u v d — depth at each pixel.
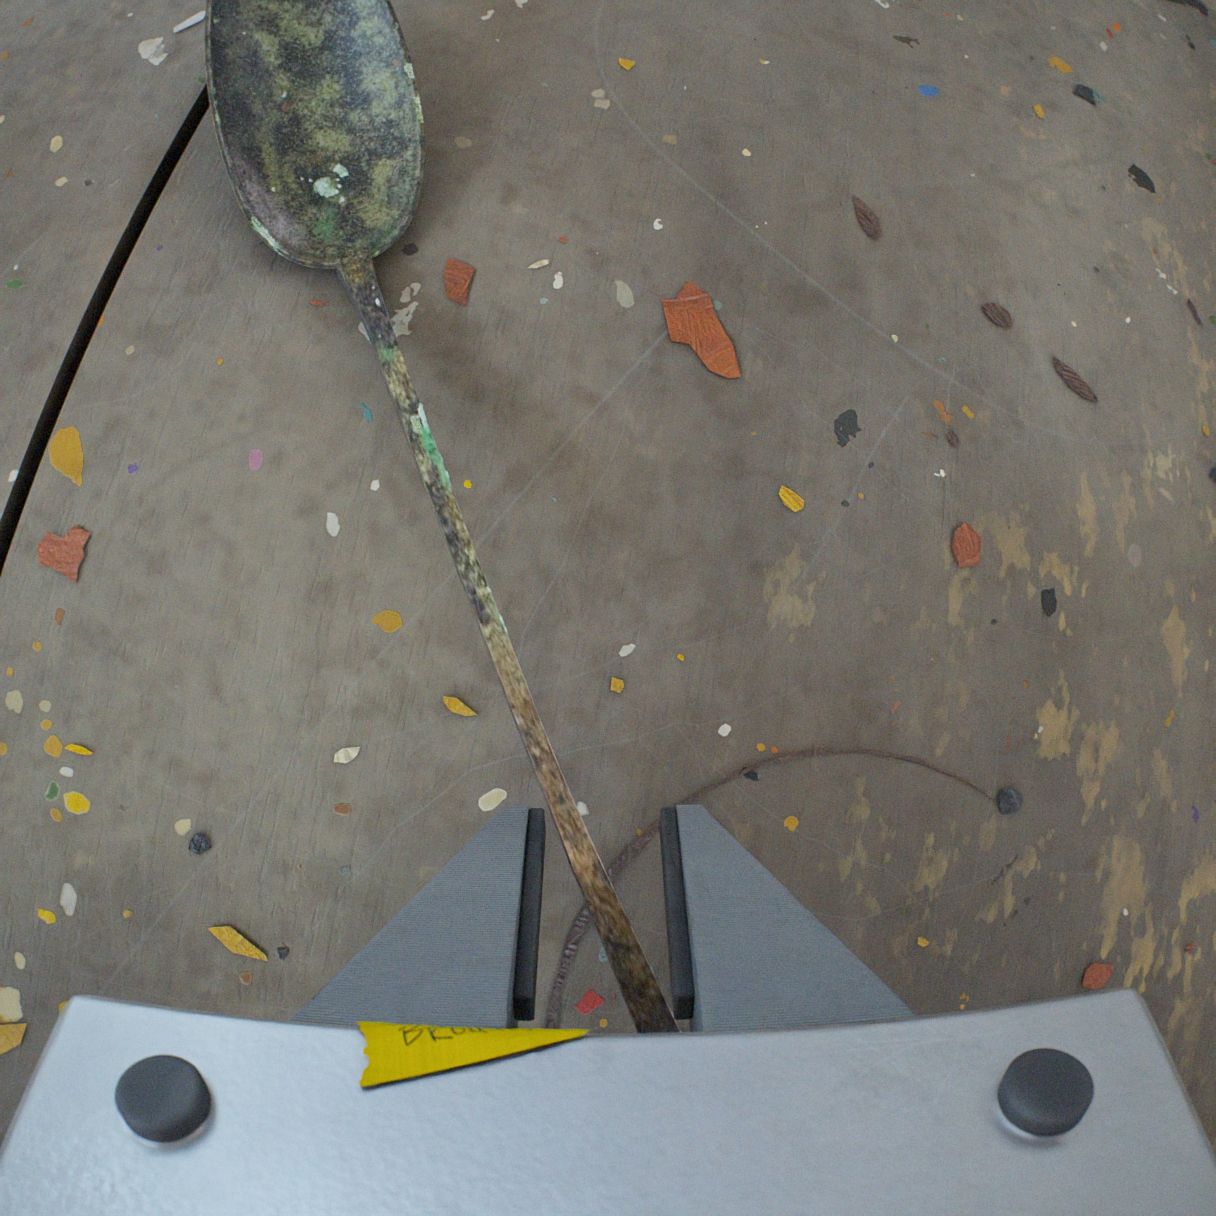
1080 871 0.148
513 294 0.157
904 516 0.158
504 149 0.164
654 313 0.160
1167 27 0.216
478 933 0.099
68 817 0.126
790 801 0.143
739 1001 0.088
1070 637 0.158
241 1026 0.056
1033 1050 0.051
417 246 0.156
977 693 0.152
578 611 0.145
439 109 0.164
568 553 0.147
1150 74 0.206
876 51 0.186
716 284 0.163
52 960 0.121
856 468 0.158
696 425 0.156
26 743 0.128
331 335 0.150
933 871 0.144
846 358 0.164
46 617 0.132
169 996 0.123
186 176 0.154
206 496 0.141
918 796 0.147
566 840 0.113
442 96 0.165
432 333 0.153
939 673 0.152
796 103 0.178
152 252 0.149
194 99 0.158
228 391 0.145
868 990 0.089
